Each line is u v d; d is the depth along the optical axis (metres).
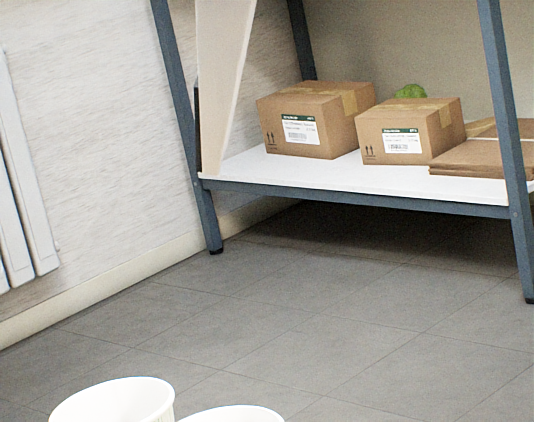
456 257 3.358
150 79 3.675
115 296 3.613
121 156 3.627
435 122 3.274
